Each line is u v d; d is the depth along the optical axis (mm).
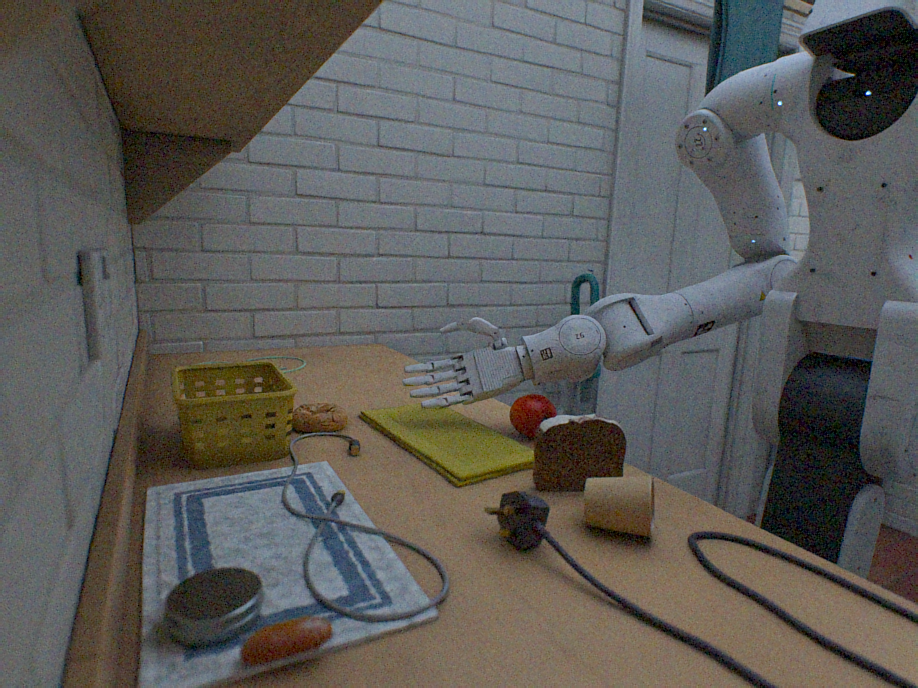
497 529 560
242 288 1397
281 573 465
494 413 953
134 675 356
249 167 1356
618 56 1798
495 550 521
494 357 843
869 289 716
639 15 1795
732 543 550
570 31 1700
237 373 854
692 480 2496
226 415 671
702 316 860
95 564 372
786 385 815
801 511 801
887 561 2261
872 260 707
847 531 758
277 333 1456
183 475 658
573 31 1704
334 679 360
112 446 600
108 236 695
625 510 536
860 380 750
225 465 687
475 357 846
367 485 650
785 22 2096
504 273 1746
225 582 415
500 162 1673
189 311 1353
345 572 470
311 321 1492
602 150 1840
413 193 1561
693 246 2232
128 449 573
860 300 727
